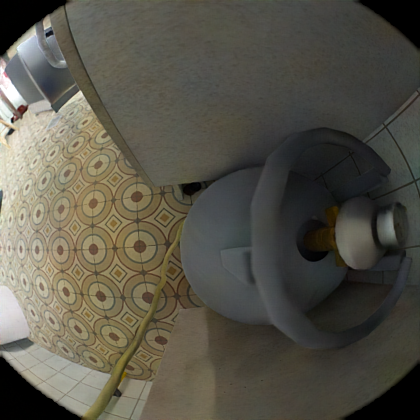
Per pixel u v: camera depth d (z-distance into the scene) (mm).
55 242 480
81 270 464
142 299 460
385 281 225
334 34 53
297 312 71
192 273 240
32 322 296
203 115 206
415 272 136
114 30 51
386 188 241
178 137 246
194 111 195
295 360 130
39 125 691
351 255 91
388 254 117
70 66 68
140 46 82
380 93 119
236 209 210
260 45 96
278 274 76
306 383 70
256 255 83
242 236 189
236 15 58
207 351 204
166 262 443
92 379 203
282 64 120
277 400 54
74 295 424
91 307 421
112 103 146
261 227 85
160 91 150
